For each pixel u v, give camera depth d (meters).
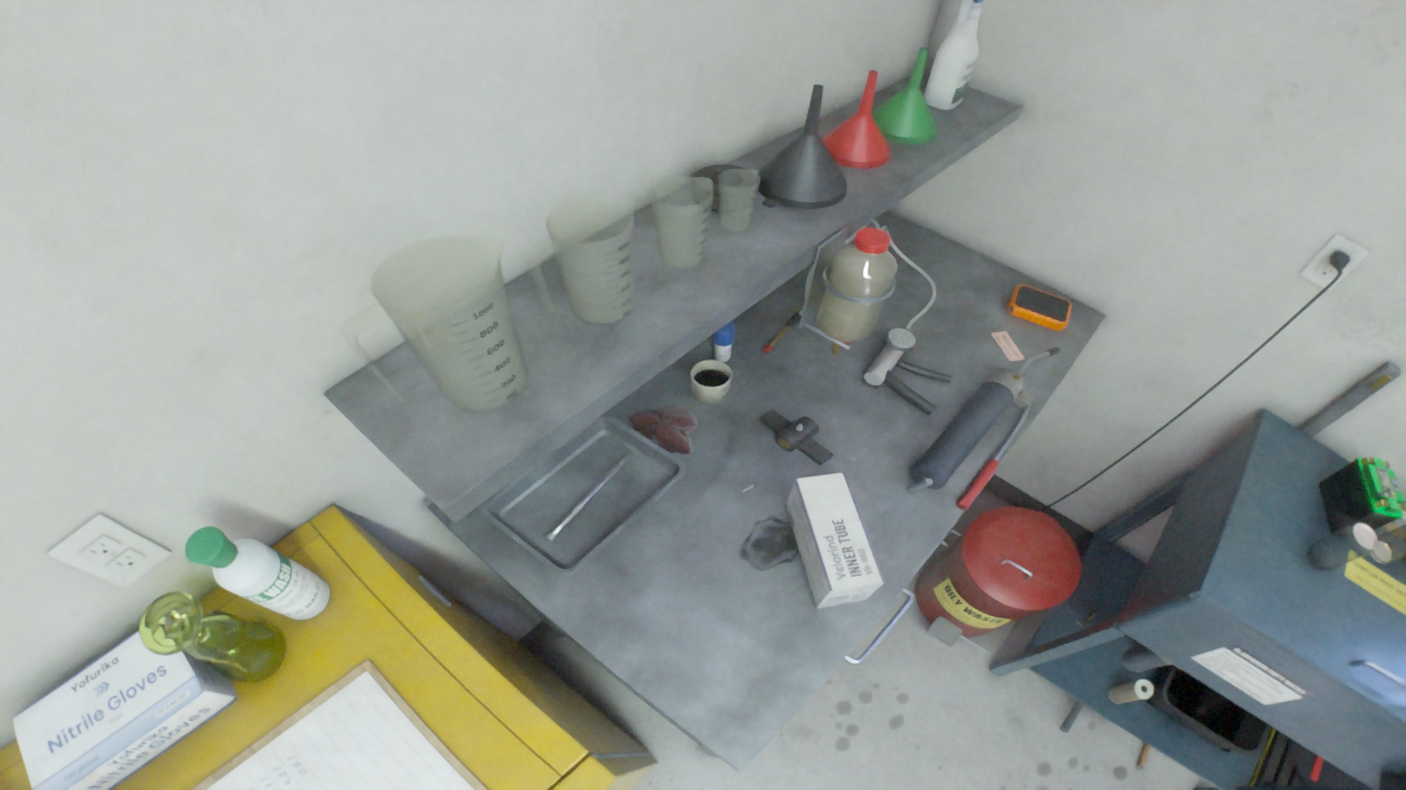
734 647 0.847
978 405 1.052
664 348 0.669
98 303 0.388
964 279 1.346
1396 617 0.836
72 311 0.374
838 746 1.516
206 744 0.538
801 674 0.825
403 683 0.603
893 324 1.248
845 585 0.799
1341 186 0.799
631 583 0.902
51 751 0.461
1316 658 0.801
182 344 0.467
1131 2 0.832
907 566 0.928
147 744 0.496
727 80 0.781
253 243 0.466
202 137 0.379
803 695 0.807
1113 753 1.479
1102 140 1.044
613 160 0.731
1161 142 0.971
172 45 0.321
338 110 0.448
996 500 1.988
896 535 0.961
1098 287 1.268
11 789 0.483
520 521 0.954
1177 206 1.032
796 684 0.816
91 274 0.372
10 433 0.378
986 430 1.036
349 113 0.457
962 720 1.556
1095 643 1.208
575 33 0.564
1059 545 1.451
